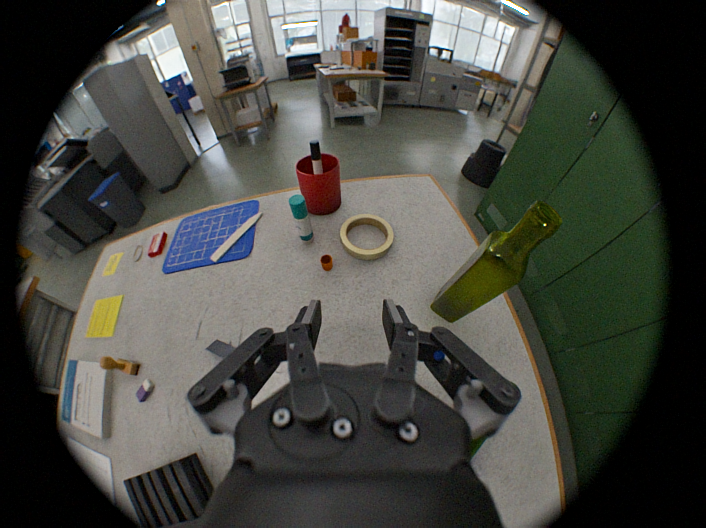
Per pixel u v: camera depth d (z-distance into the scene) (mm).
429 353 98
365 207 403
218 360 252
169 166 1673
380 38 1940
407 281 313
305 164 355
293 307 296
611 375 397
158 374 232
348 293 306
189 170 2048
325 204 368
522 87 988
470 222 1379
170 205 1672
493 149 1335
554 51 358
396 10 1465
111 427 167
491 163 1438
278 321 285
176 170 1806
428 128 2384
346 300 300
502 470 152
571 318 663
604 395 407
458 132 2384
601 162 391
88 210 1200
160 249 360
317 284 315
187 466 146
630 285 353
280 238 367
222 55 1617
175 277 330
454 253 339
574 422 546
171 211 1612
